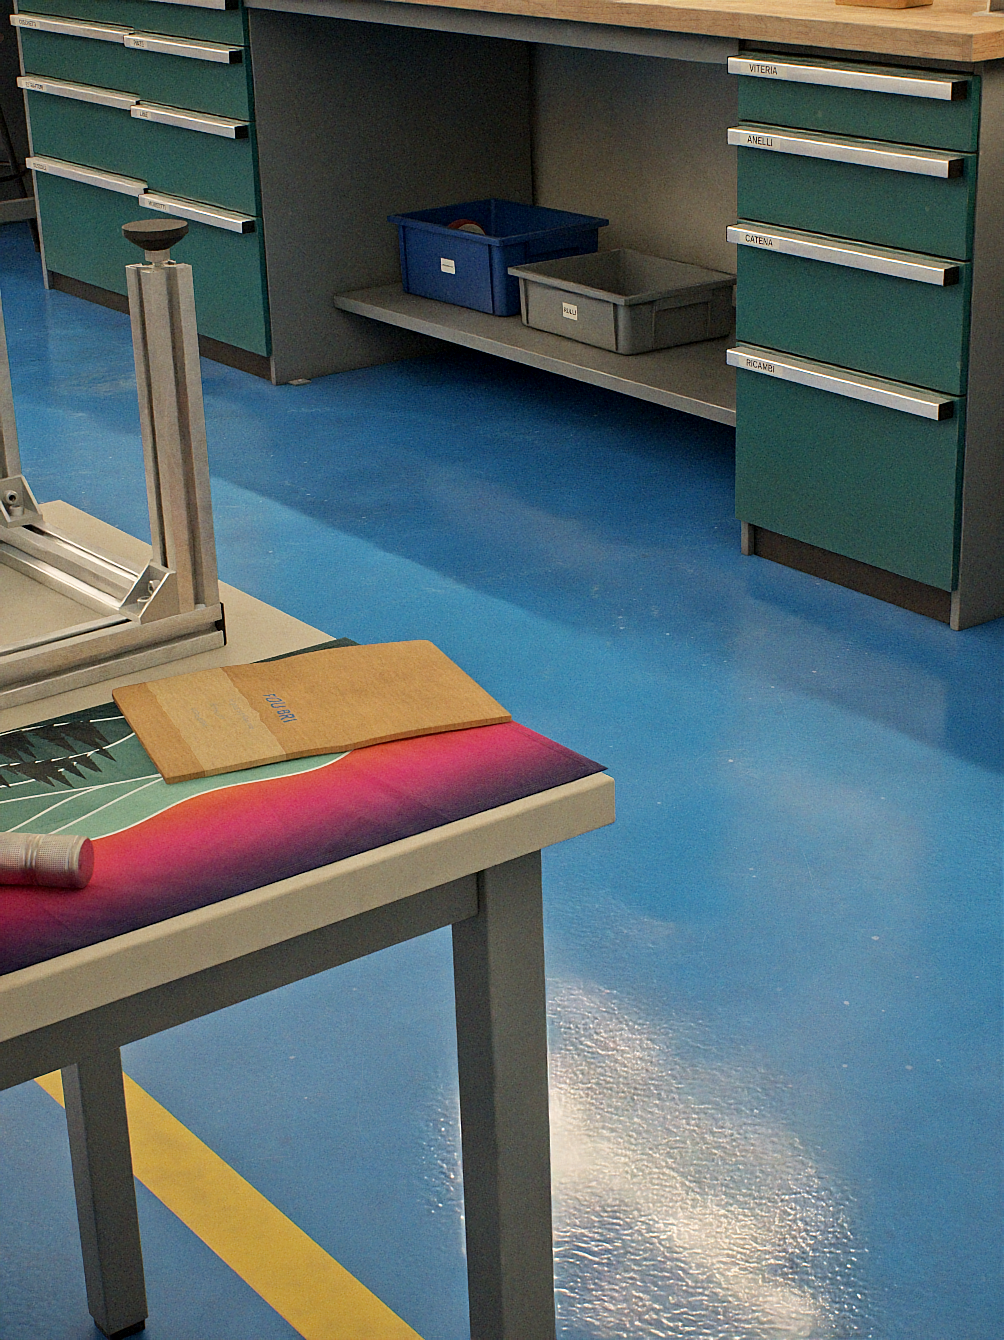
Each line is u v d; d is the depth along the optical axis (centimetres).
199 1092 237.4
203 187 509.2
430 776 129.2
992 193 330.6
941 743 314.1
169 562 146.2
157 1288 207.1
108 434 475.0
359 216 508.6
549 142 531.5
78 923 114.1
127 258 568.2
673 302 448.8
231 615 155.1
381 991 255.6
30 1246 213.6
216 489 436.2
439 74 510.6
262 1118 232.4
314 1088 237.4
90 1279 199.3
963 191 328.6
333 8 450.3
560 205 533.9
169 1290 206.7
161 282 139.4
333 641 149.6
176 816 125.3
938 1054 239.6
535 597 374.2
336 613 370.2
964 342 336.4
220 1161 225.5
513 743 133.1
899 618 359.7
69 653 142.5
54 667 143.2
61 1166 225.7
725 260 491.7
